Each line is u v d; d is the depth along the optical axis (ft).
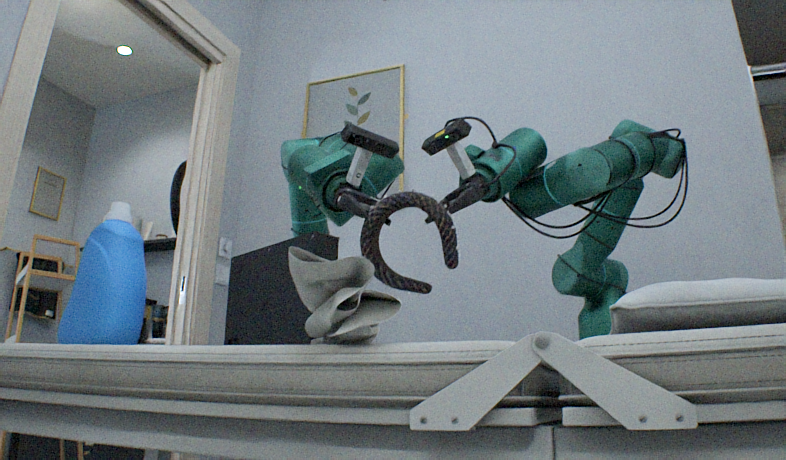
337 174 3.975
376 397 2.001
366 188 4.403
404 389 1.980
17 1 5.720
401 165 4.491
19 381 2.641
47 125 12.939
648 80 7.495
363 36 9.392
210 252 8.379
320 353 2.149
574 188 3.846
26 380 2.632
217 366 2.269
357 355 2.092
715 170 6.858
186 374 2.310
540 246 7.370
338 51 9.481
